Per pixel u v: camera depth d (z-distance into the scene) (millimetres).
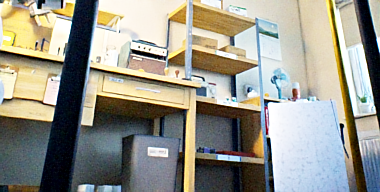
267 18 4017
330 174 2359
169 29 3284
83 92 285
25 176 2290
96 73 2175
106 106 2434
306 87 3919
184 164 2440
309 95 3896
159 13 3294
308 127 2520
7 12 2238
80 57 292
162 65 2686
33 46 2240
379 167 2990
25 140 2365
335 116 2501
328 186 2333
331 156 2402
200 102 2735
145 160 2224
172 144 2339
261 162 2768
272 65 3781
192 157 2282
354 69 3733
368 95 3415
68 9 2736
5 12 2232
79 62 290
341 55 888
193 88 2479
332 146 2426
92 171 2502
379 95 491
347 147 3376
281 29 4067
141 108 2466
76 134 270
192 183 2217
